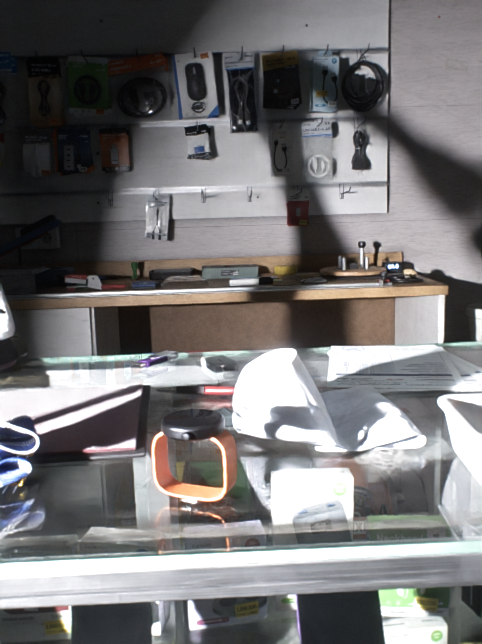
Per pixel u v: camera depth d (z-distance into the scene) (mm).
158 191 2376
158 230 2351
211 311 2463
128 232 2412
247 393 655
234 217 2418
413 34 2333
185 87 2219
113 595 409
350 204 2396
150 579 408
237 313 2468
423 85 2364
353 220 2437
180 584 410
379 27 2295
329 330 2494
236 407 632
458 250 2472
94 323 1973
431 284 2001
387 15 2289
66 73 2279
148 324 2462
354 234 2446
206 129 2260
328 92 2228
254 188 2388
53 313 1947
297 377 572
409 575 415
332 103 2238
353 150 2363
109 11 2250
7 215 2354
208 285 2135
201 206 2376
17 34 2251
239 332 2481
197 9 2261
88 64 2208
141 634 618
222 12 2265
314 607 617
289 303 2470
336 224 2437
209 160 2349
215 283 2182
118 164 2293
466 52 2351
